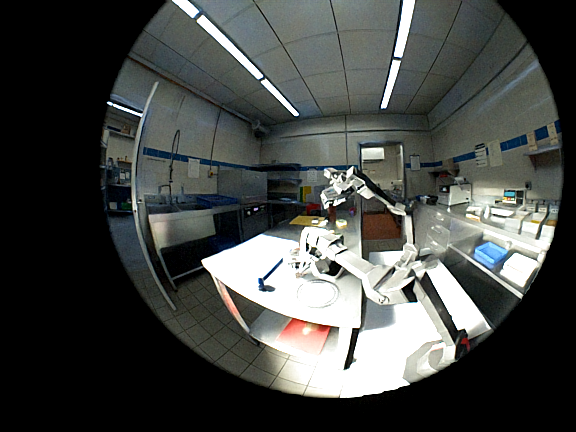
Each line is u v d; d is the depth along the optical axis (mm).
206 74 1037
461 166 1451
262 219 2089
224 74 1182
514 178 456
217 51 782
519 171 388
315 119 2915
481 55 518
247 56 1021
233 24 552
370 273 212
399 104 2211
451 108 1491
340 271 425
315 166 2788
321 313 224
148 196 518
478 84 771
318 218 1205
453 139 1620
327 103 2323
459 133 1442
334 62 1335
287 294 294
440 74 1201
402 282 145
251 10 483
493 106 660
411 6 422
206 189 1570
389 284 173
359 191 449
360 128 2654
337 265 457
